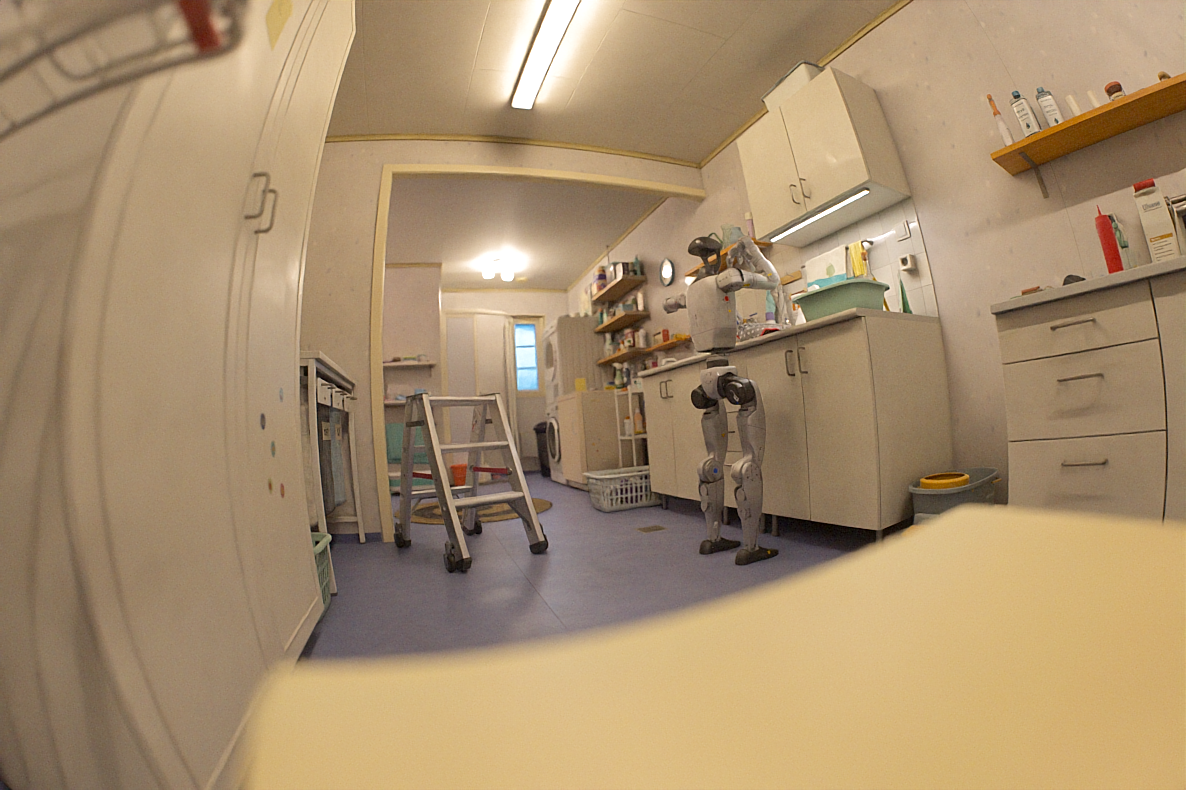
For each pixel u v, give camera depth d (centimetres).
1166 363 53.4
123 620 24.6
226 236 60.8
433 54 191.5
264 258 82.4
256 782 8.0
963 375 162.7
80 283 23.3
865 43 178.9
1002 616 13.6
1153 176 69.3
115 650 21.3
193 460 49.7
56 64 10.9
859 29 177.6
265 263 83.4
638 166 318.3
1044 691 8.0
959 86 138.5
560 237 472.0
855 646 15.6
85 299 24.5
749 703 13.3
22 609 14.4
